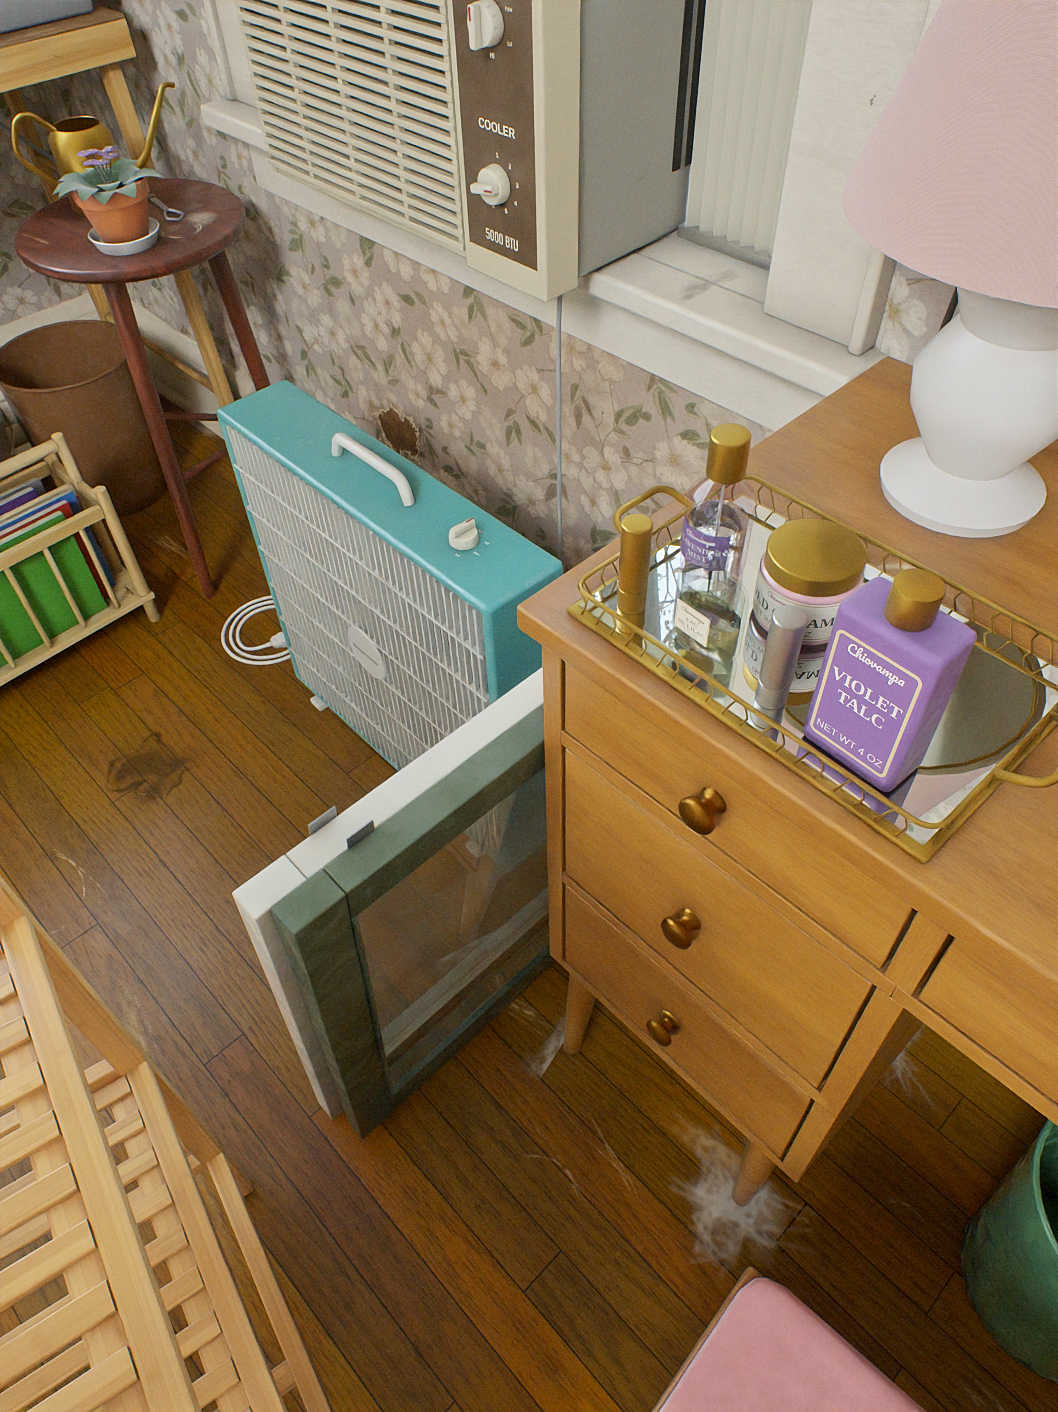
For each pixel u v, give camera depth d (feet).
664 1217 3.523
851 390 2.673
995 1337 3.223
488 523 3.514
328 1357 3.271
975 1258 3.240
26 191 6.562
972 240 1.647
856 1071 2.234
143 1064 2.682
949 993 1.821
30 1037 1.913
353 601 4.066
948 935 1.744
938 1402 3.141
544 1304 3.354
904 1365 3.209
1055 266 1.598
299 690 5.300
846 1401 1.953
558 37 2.655
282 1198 3.603
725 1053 2.730
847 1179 3.589
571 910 2.997
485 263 3.278
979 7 1.572
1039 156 1.548
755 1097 2.743
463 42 2.823
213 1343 2.257
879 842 1.708
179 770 4.957
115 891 4.496
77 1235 1.667
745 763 1.834
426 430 5.082
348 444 3.684
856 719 1.689
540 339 4.037
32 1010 1.940
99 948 4.305
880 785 1.732
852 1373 1.987
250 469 4.161
